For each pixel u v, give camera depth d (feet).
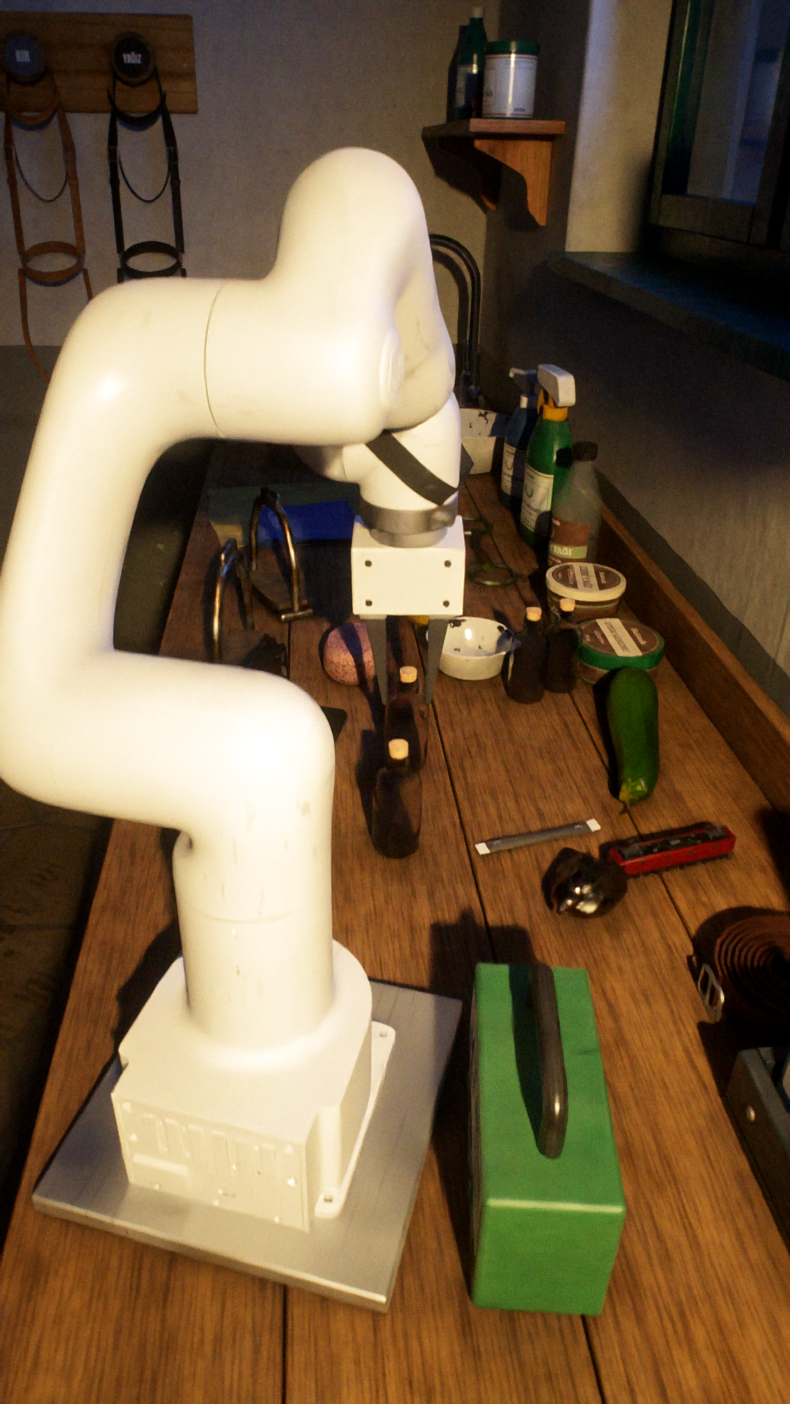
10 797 7.444
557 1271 1.484
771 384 2.922
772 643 2.978
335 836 2.639
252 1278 1.600
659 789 2.855
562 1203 1.408
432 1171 1.776
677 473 3.704
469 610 3.933
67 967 5.905
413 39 6.621
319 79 6.695
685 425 3.607
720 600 3.352
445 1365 1.488
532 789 2.846
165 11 6.423
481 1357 1.499
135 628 8.707
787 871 2.537
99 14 6.345
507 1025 1.695
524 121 4.990
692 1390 1.462
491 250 7.091
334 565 4.330
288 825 1.406
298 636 3.702
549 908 2.402
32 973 5.871
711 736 3.118
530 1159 1.468
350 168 1.548
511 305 6.477
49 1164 1.773
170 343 1.499
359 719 3.177
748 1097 1.790
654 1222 1.695
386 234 1.520
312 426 1.525
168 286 1.534
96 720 1.394
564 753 3.018
